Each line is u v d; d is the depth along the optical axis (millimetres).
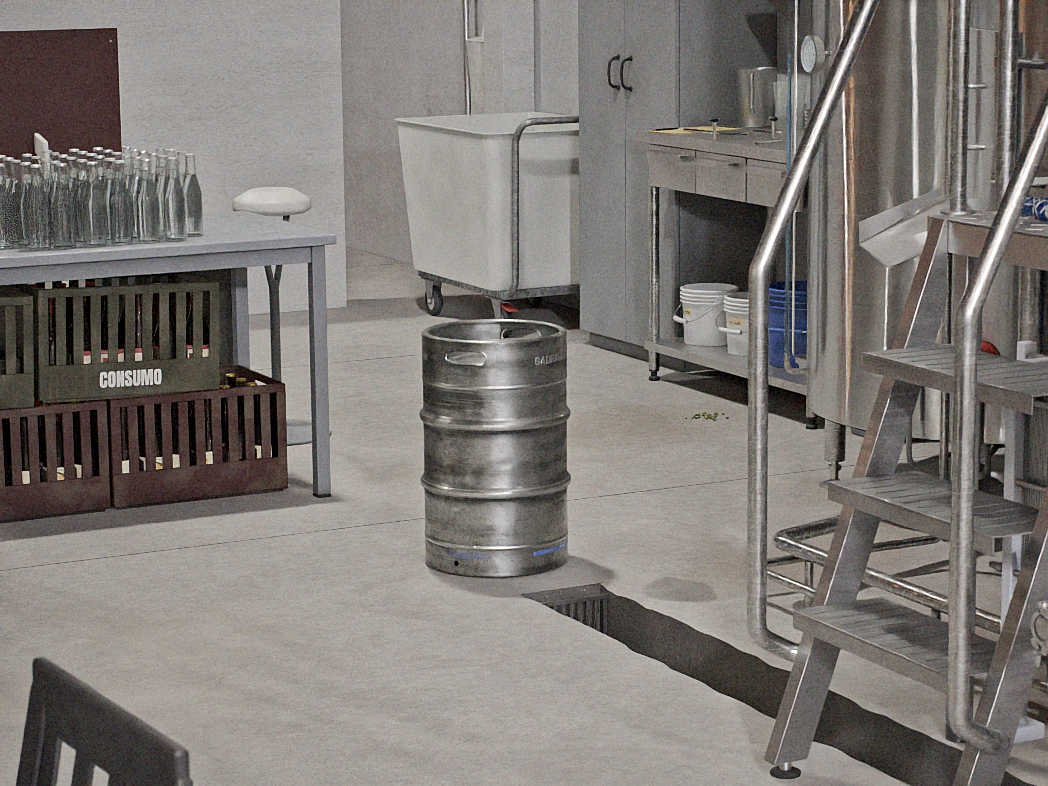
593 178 9793
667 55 9224
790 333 8582
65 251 7005
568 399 8909
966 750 4540
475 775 5048
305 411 8741
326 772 5074
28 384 7136
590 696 5547
